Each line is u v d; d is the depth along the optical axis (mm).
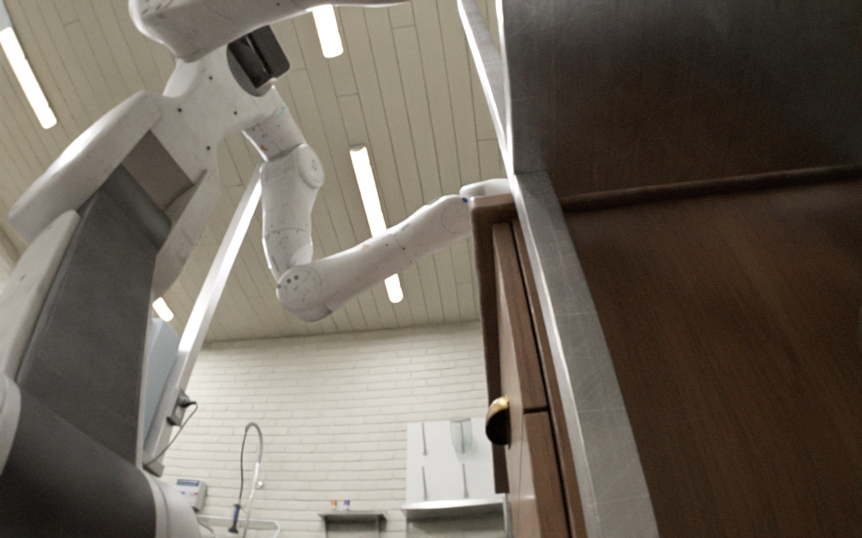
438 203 875
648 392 318
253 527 2719
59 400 271
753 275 374
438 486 2768
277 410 3393
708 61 346
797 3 306
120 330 392
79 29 2304
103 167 516
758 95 361
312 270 870
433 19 2329
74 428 265
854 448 240
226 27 538
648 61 351
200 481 2916
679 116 379
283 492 2890
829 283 346
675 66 352
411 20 2334
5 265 3259
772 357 312
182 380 1518
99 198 491
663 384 319
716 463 266
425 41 2404
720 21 324
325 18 2259
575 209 481
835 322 317
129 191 547
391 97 2607
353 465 2982
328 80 2546
